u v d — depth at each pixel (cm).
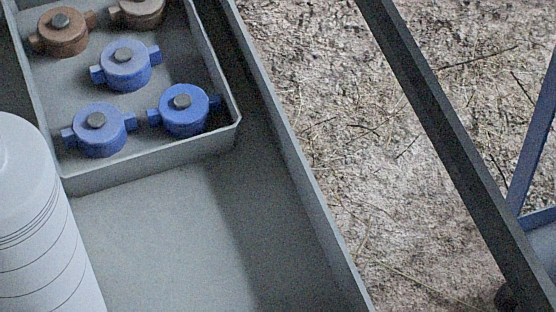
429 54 175.8
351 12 180.9
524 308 58.6
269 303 62.0
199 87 70.2
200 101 67.3
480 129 167.5
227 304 62.0
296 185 65.7
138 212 65.5
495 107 169.7
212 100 67.6
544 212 139.6
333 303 62.0
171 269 63.3
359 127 167.9
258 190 66.2
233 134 66.0
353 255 155.4
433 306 151.0
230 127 65.2
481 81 172.6
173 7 74.0
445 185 161.9
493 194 61.6
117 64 69.0
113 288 62.7
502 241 60.1
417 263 154.7
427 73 66.5
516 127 167.6
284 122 63.4
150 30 72.9
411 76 66.5
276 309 61.8
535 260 59.4
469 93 171.3
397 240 156.8
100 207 65.7
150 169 66.2
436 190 161.4
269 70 174.3
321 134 167.3
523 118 168.5
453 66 174.3
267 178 66.7
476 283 152.9
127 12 71.5
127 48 69.2
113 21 72.4
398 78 67.4
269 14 180.9
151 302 62.2
